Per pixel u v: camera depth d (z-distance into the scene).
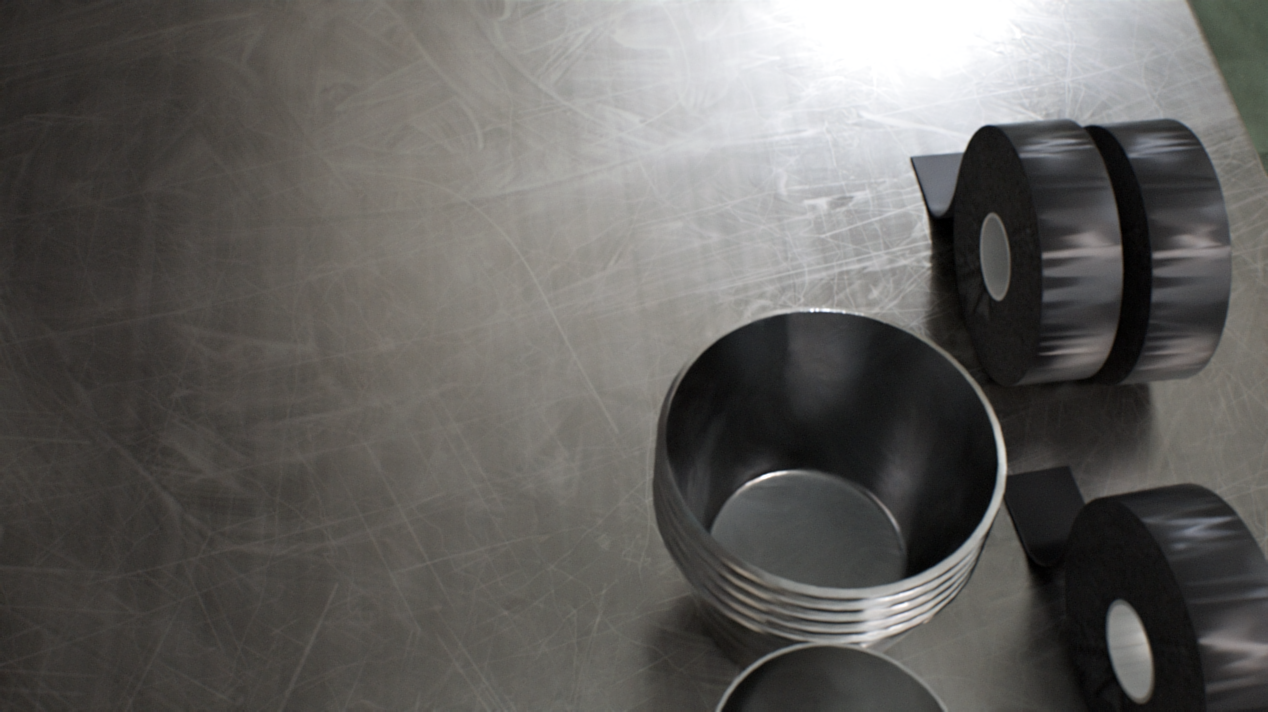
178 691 0.488
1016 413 0.554
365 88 0.638
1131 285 0.516
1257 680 0.417
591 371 0.560
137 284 0.578
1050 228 0.498
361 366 0.559
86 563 0.512
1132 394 0.560
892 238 0.599
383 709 0.486
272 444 0.540
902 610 0.429
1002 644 0.503
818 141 0.626
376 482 0.532
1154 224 0.499
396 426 0.545
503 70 0.645
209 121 0.625
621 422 0.548
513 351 0.565
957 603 0.511
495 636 0.501
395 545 0.519
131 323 0.568
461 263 0.587
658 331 0.571
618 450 0.542
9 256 0.584
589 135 0.626
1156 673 0.441
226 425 0.544
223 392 0.552
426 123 0.627
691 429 0.469
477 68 0.646
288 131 0.623
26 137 0.618
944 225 0.603
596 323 0.573
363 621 0.503
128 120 0.625
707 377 0.468
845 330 0.474
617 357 0.564
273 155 0.616
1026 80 0.649
